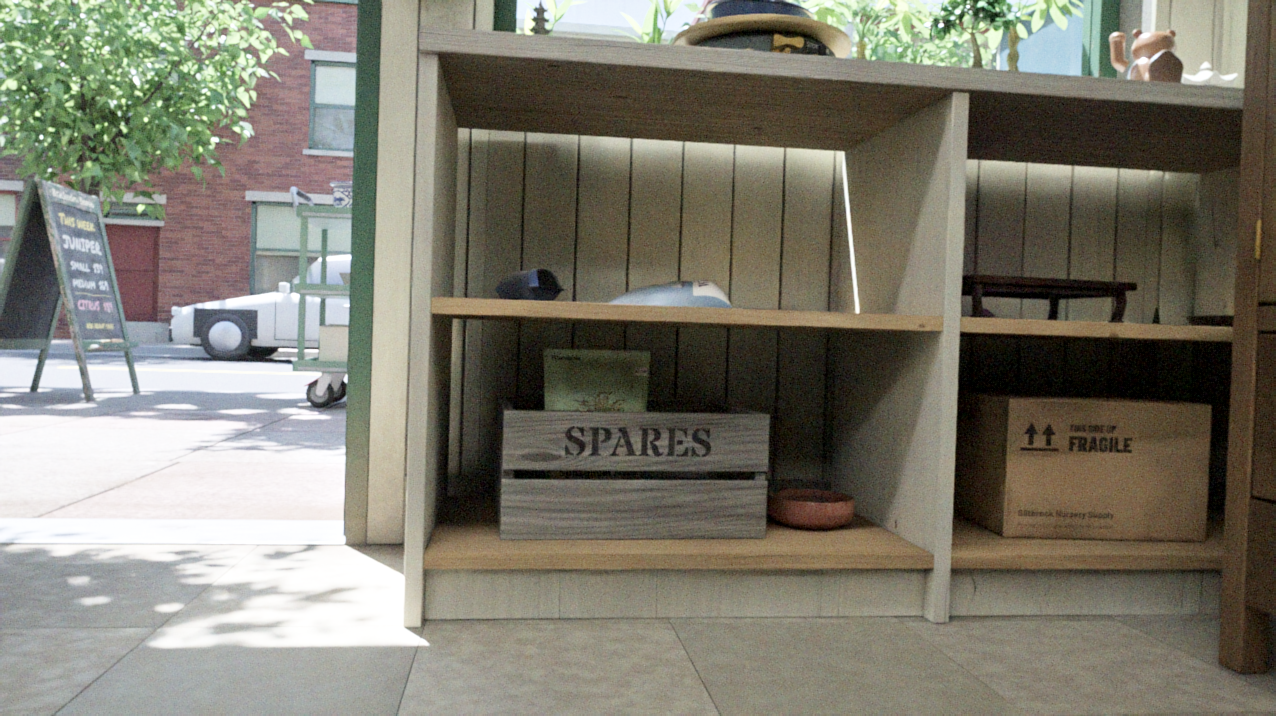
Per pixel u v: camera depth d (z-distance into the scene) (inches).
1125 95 48.31
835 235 64.77
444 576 45.78
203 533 62.08
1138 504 53.02
